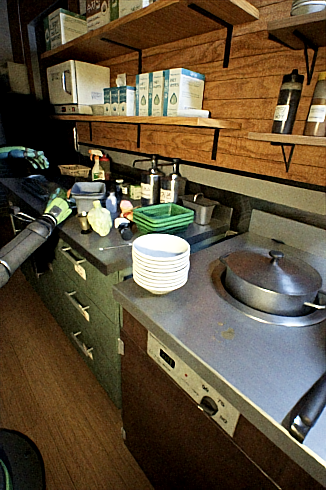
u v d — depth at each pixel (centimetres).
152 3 85.9
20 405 117.5
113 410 118.6
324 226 91.1
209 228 109.1
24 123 314.4
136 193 143.7
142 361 67.3
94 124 184.5
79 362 141.6
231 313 58.5
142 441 82.5
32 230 77.9
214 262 80.9
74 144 236.4
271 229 101.3
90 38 118.0
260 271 62.6
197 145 120.4
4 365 136.3
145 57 131.0
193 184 132.8
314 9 62.7
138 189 143.6
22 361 139.4
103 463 99.2
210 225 112.6
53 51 147.6
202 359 46.1
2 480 80.8
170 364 56.4
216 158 114.3
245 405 40.0
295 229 94.1
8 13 268.6
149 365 64.9
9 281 207.9
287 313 59.1
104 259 78.1
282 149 83.8
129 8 98.4
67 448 103.0
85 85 147.6
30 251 72.3
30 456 95.6
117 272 80.1
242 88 97.4
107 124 172.0
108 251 83.2
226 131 107.1
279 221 98.0
